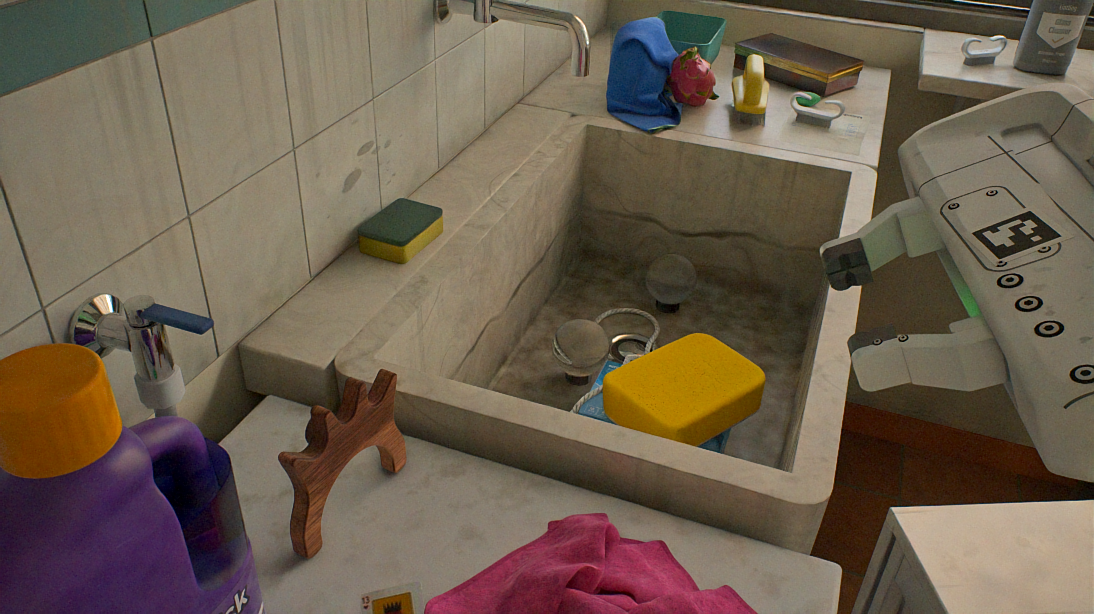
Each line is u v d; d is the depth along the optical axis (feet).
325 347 2.875
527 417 2.628
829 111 4.864
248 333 2.937
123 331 2.192
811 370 2.957
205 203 2.551
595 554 2.174
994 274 1.014
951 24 5.393
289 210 2.958
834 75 4.987
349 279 3.225
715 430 3.442
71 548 1.413
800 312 4.600
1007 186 1.141
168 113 2.332
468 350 3.645
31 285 2.043
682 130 4.549
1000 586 2.433
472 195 3.832
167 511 1.540
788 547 2.485
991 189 1.150
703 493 2.485
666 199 4.627
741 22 5.730
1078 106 1.158
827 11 5.604
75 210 2.115
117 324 2.204
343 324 2.987
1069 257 0.985
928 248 1.251
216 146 2.539
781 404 3.964
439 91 3.826
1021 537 2.586
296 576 2.232
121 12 2.109
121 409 2.418
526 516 2.432
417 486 2.509
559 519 2.428
